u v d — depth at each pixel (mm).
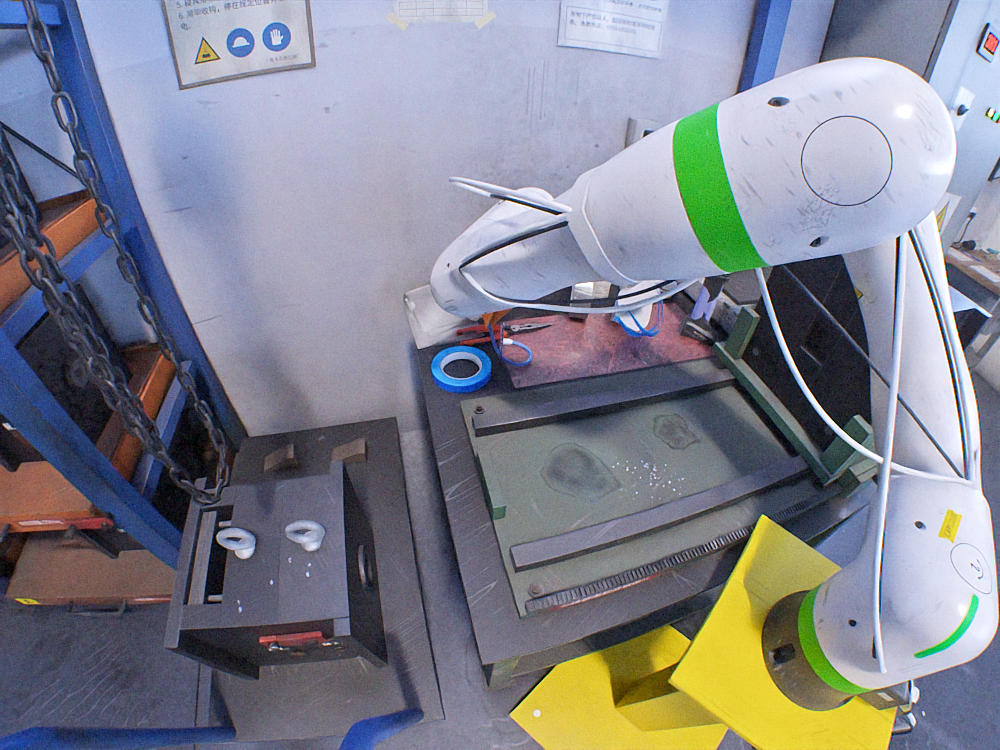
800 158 177
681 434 697
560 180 1069
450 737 819
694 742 771
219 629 476
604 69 883
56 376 629
